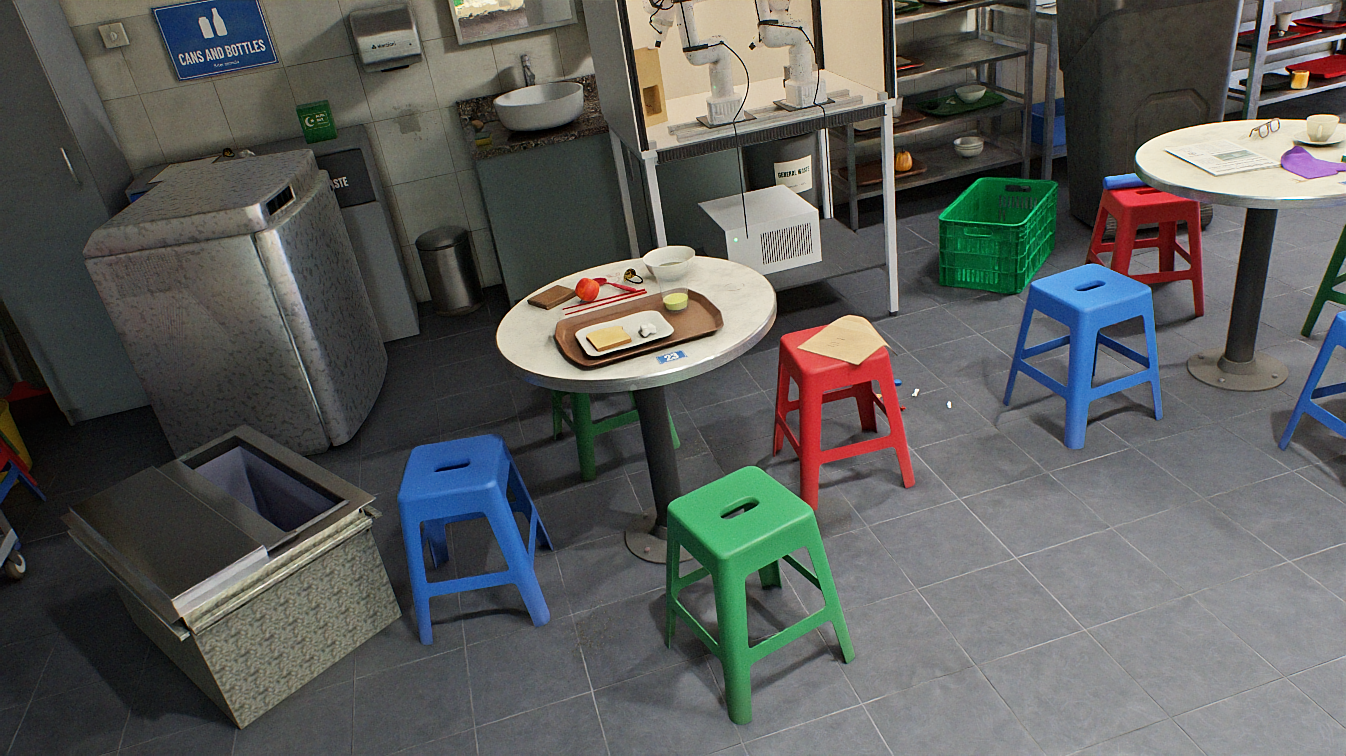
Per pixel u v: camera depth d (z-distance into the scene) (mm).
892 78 3503
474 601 2773
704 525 2199
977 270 4039
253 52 4133
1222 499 2709
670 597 2402
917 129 4642
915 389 3408
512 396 3827
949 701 2231
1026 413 3218
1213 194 2720
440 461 2607
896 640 2418
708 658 2453
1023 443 3073
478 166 4121
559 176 4235
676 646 2506
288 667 2524
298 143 4220
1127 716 2129
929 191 5199
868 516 2861
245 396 3473
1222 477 2792
